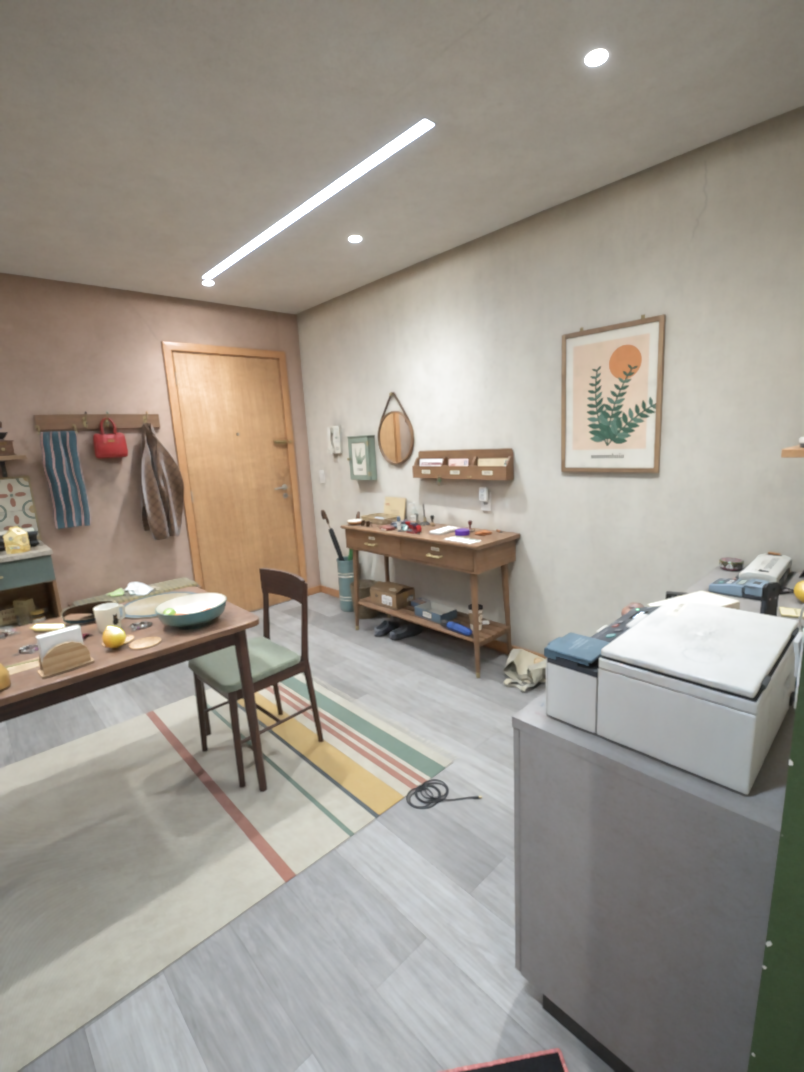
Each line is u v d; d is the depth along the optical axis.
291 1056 1.110
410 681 2.849
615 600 2.557
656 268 2.151
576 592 2.715
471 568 2.715
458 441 3.141
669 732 0.866
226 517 3.959
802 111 1.718
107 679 1.561
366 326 3.582
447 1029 1.148
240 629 1.796
